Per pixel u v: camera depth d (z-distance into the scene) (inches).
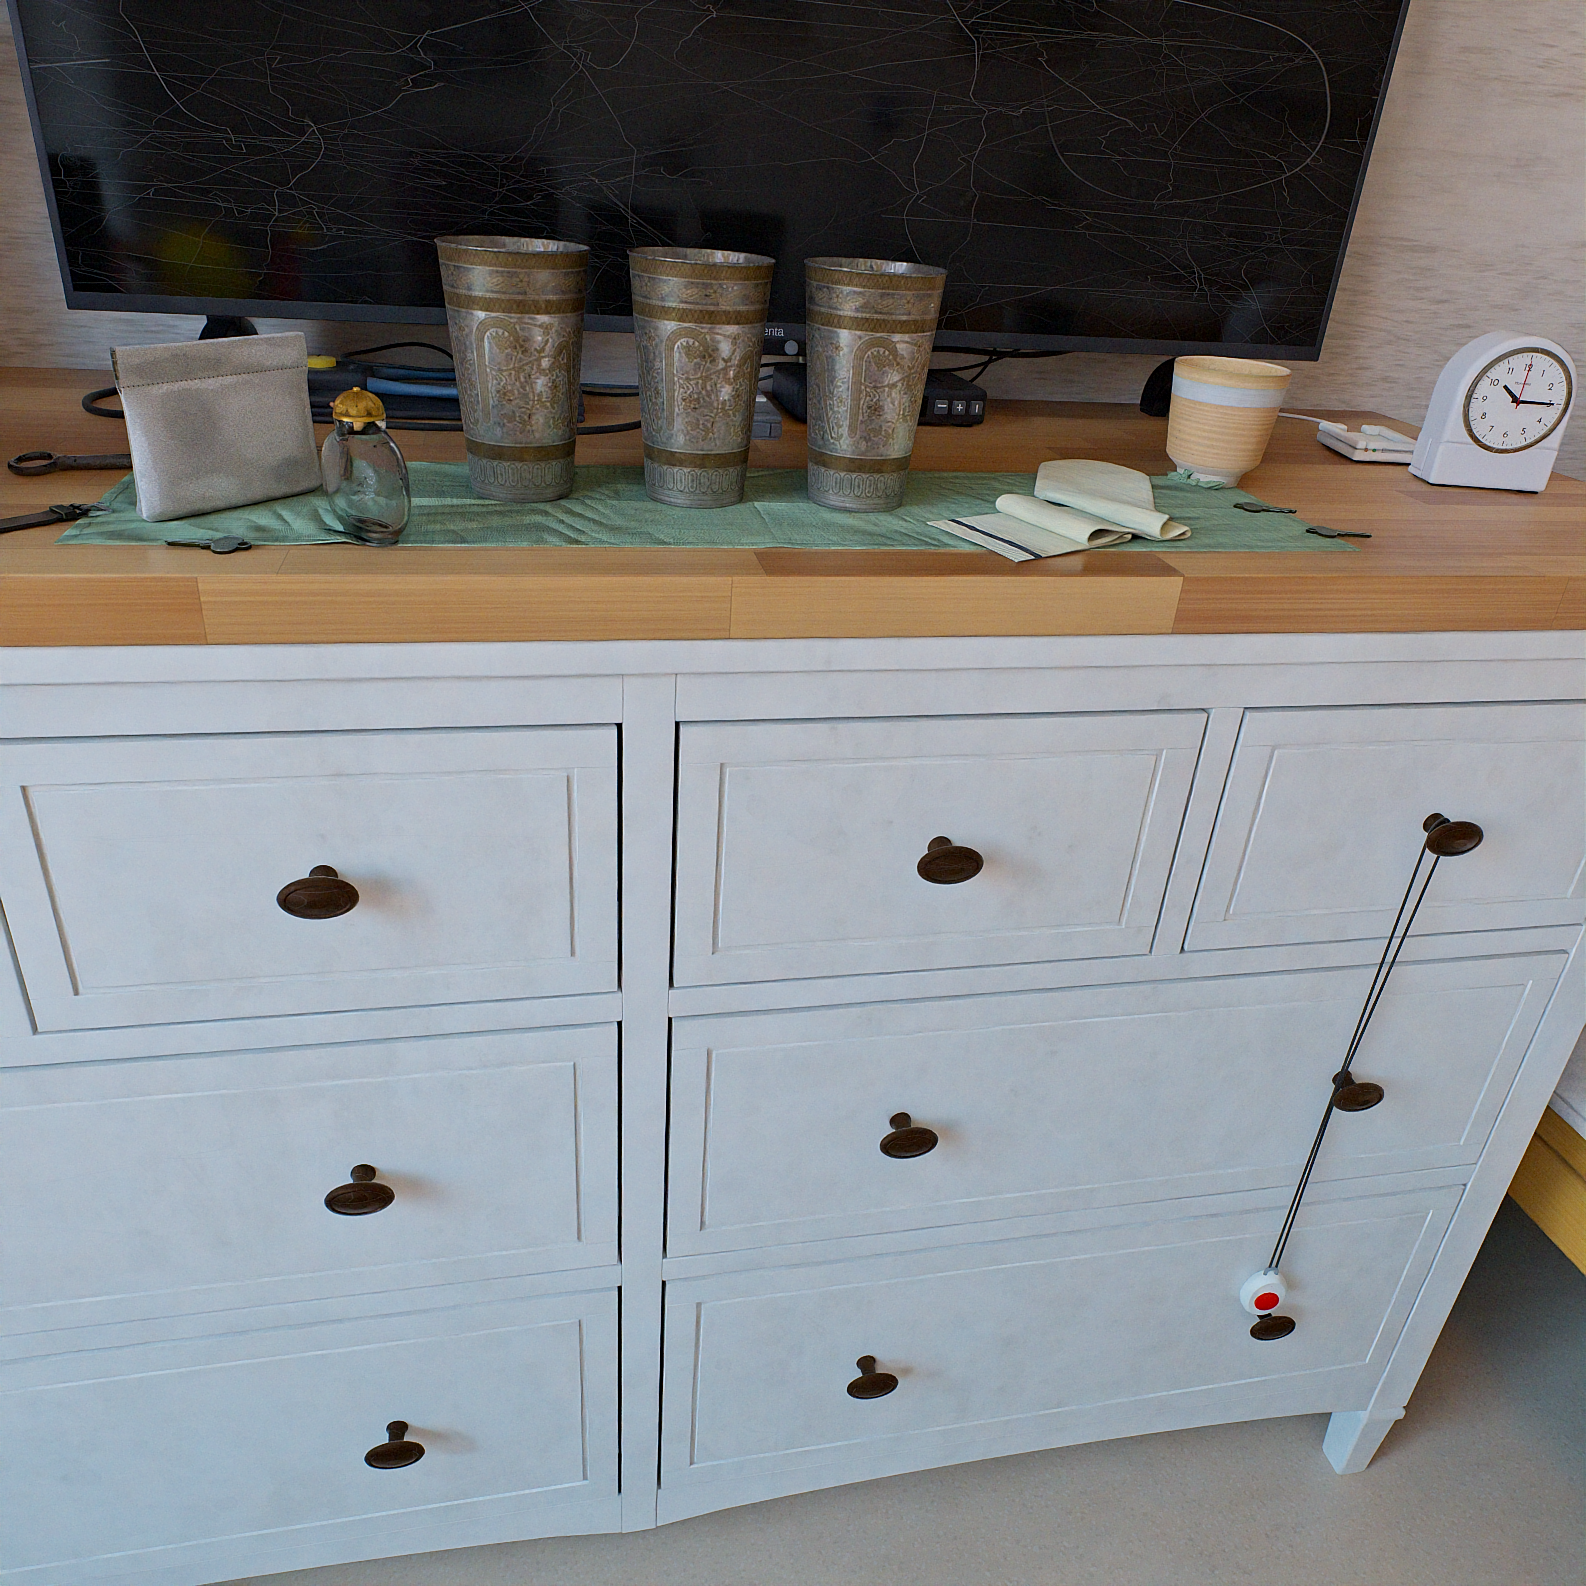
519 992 30.33
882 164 37.48
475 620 25.32
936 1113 35.30
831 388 29.65
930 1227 37.72
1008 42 36.59
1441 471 38.32
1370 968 36.11
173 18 32.30
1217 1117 37.86
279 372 27.68
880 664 27.88
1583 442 54.02
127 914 27.22
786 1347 38.89
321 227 35.25
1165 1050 35.99
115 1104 29.51
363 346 42.30
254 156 34.11
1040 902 32.37
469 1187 33.03
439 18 33.48
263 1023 29.30
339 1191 30.89
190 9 32.29
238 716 25.63
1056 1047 35.02
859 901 31.15
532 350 27.87
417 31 33.51
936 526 30.26
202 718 25.49
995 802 30.55
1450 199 47.62
